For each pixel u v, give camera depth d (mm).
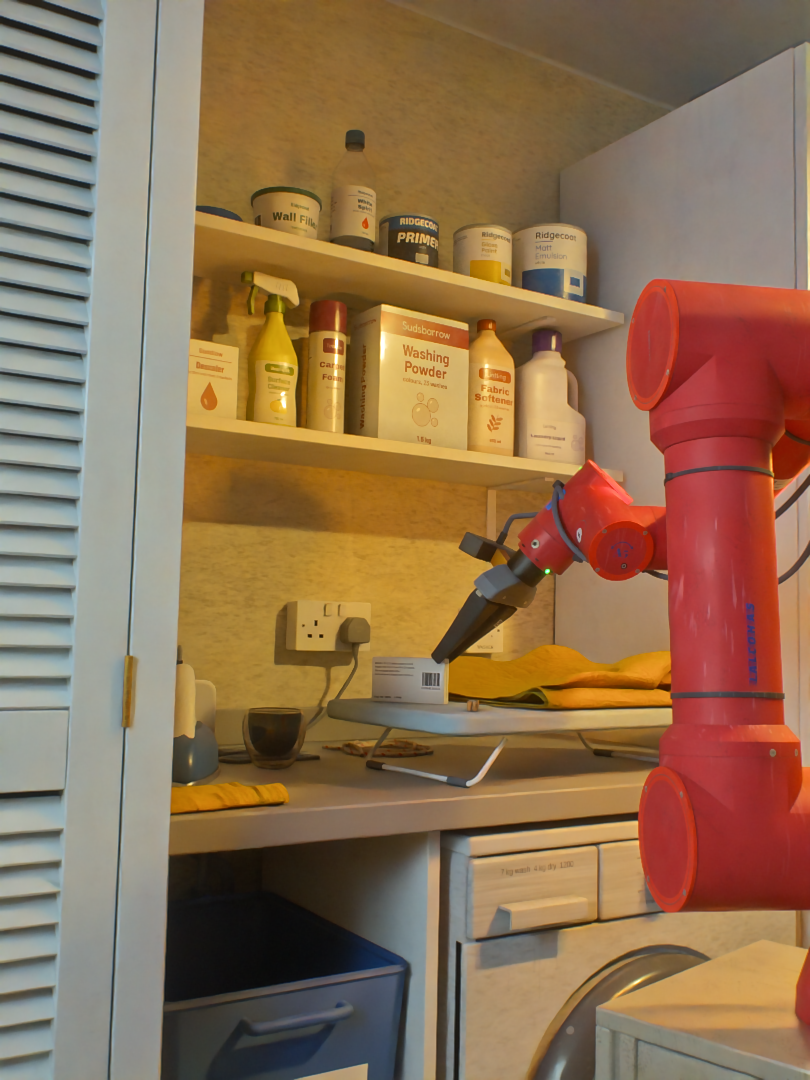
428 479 2025
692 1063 860
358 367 1828
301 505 1888
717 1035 863
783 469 1101
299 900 1547
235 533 1819
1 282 1111
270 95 1905
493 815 1297
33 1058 940
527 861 1327
